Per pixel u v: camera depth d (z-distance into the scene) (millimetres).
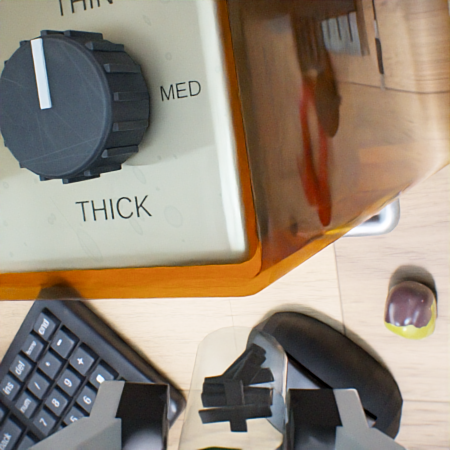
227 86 141
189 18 141
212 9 140
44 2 156
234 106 142
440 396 427
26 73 139
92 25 151
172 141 145
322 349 429
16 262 168
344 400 149
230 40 144
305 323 447
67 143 136
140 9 145
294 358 429
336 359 426
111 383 154
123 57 141
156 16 144
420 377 431
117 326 528
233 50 149
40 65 136
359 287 442
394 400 427
